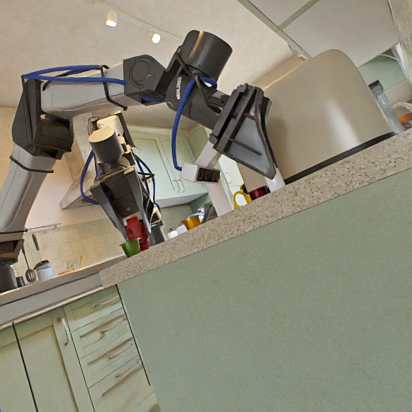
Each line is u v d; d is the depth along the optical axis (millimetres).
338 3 999
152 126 3807
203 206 3463
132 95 500
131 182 583
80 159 2563
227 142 424
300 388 340
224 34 2648
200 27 2452
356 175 287
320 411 330
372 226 284
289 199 327
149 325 475
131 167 585
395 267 276
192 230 408
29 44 1995
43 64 2202
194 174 436
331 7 1006
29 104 556
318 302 320
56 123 603
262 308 358
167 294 446
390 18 1227
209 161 460
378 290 286
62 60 2234
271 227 342
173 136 463
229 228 374
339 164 295
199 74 454
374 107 485
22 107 562
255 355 370
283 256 337
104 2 1896
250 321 369
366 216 286
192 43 468
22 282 1710
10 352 1405
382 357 289
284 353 348
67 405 1487
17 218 620
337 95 496
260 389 370
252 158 428
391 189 272
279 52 3283
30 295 480
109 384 1660
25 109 559
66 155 2677
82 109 560
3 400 1323
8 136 2406
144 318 480
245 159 432
